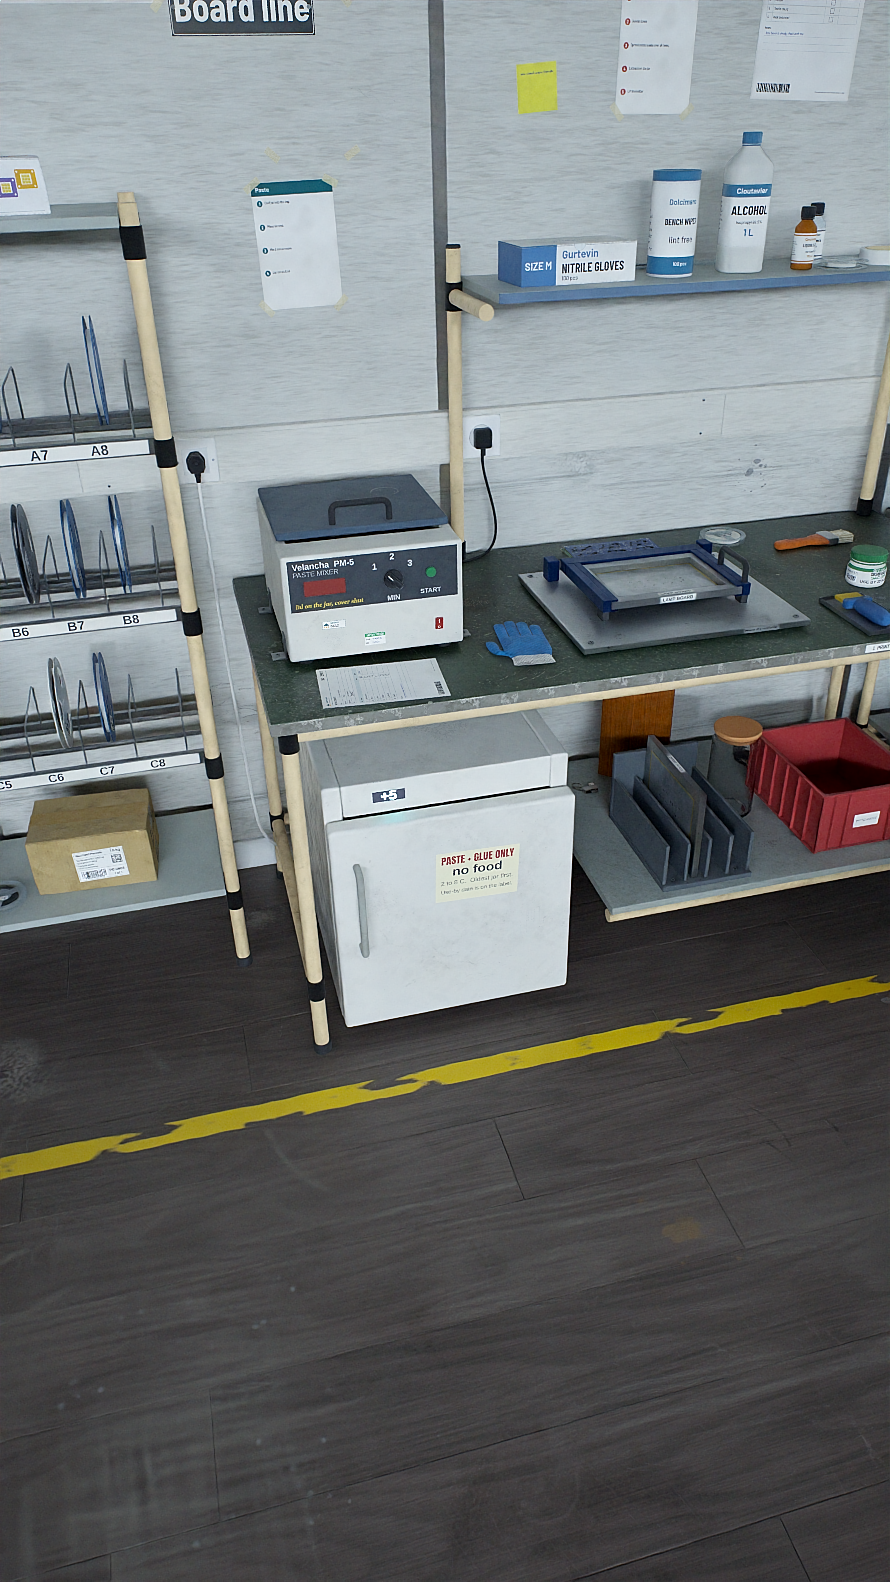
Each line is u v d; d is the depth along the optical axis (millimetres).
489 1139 1952
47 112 1820
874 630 1958
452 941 2099
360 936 2035
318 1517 1431
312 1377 1590
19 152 1838
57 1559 1395
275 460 2174
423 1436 1516
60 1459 1499
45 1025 2220
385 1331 1648
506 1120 1988
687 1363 1597
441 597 1888
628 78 2014
